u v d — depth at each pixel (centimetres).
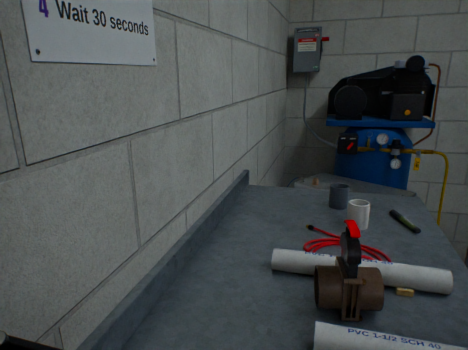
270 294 67.2
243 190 125.8
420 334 56.4
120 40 51.1
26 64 36.0
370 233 92.0
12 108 34.8
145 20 57.3
